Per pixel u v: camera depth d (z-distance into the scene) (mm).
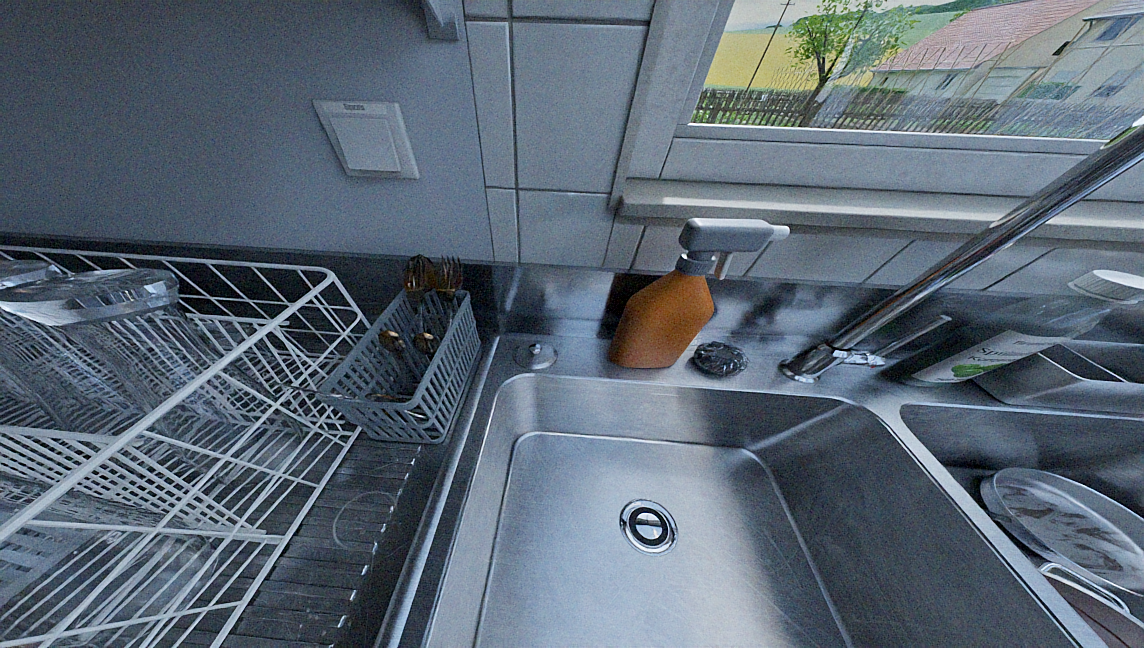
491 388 419
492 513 437
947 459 561
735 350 446
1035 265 371
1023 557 283
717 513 505
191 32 257
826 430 461
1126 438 449
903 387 440
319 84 279
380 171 333
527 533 476
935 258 374
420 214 382
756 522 496
